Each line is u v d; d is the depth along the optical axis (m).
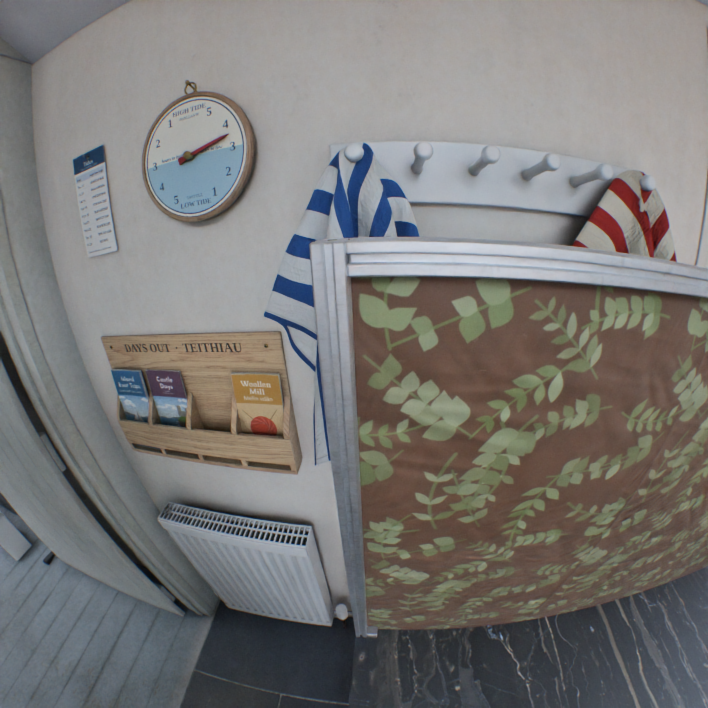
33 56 0.279
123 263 0.486
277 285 0.410
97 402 0.647
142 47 0.308
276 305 0.422
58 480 0.584
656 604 0.346
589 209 0.362
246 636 0.951
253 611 0.944
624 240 0.319
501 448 0.228
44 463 0.561
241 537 0.668
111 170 0.409
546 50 0.279
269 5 0.285
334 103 0.356
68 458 0.576
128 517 0.704
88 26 0.274
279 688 0.760
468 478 0.245
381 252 0.155
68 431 0.546
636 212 0.292
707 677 0.179
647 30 0.216
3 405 0.489
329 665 0.858
